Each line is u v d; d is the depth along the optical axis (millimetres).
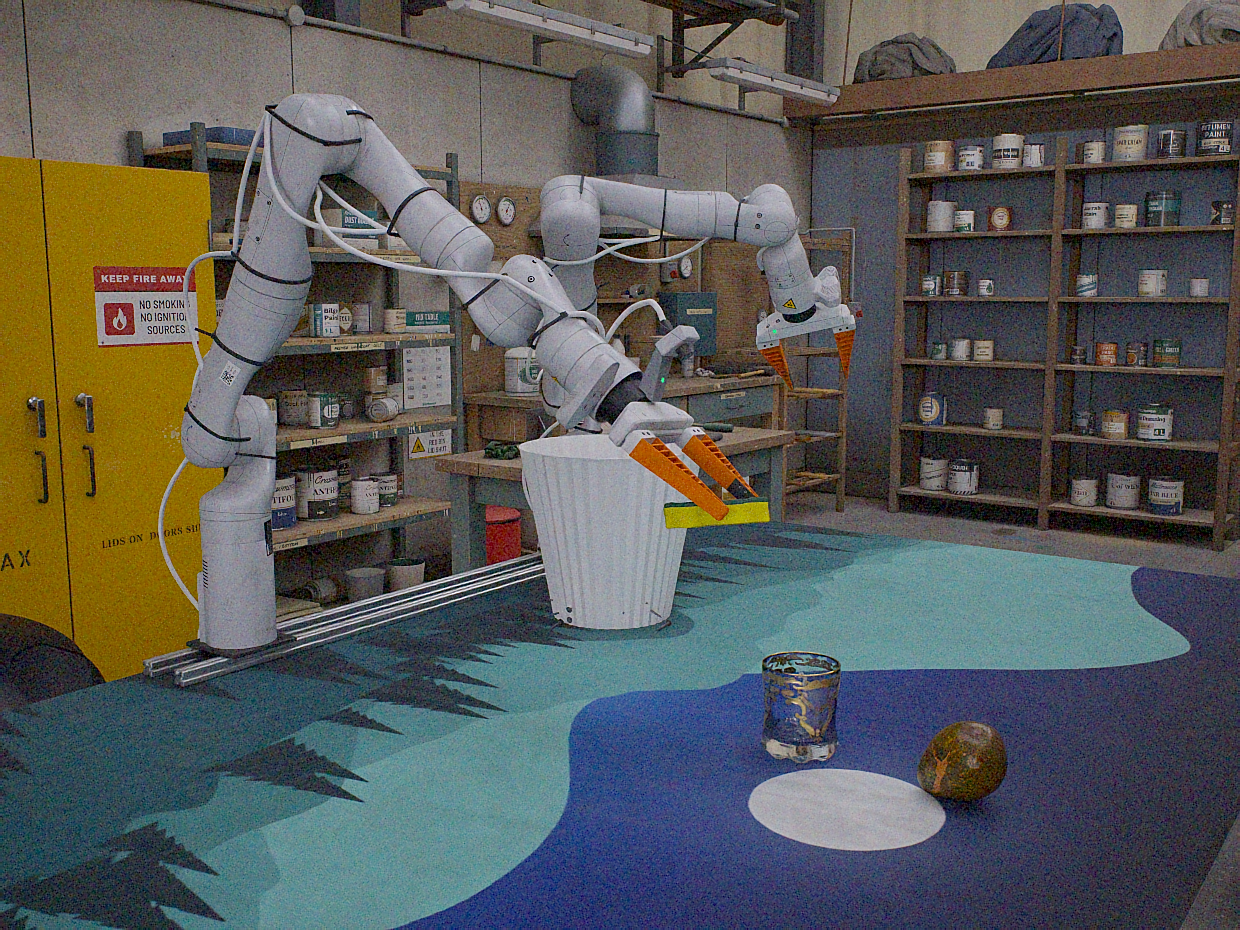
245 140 4153
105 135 4149
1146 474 7012
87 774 1263
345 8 4923
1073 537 6822
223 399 1532
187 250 3820
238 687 1538
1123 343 7004
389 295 5194
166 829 1135
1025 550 6486
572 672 1597
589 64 6518
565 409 1277
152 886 1027
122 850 1093
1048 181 7150
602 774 1262
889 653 1678
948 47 7698
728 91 7613
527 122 5820
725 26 7522
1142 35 7016
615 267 6424
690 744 1345
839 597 1981
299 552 4961
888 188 7751
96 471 3643
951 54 7693
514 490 3433
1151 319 6897
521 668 1614
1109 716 1432
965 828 1136
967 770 1149
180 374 3839
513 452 3492
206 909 989
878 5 7944
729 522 1251
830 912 984
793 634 1771
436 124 5355
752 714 1439
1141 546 6584
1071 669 1608
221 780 1248
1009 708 1459
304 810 1176
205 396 1543
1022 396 7391
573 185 1846
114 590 3723
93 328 3596
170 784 1238
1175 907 991
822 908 990
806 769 1275
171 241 3774
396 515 4816
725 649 1698
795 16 6766
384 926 963
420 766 1284
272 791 1221
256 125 4622
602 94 5931
